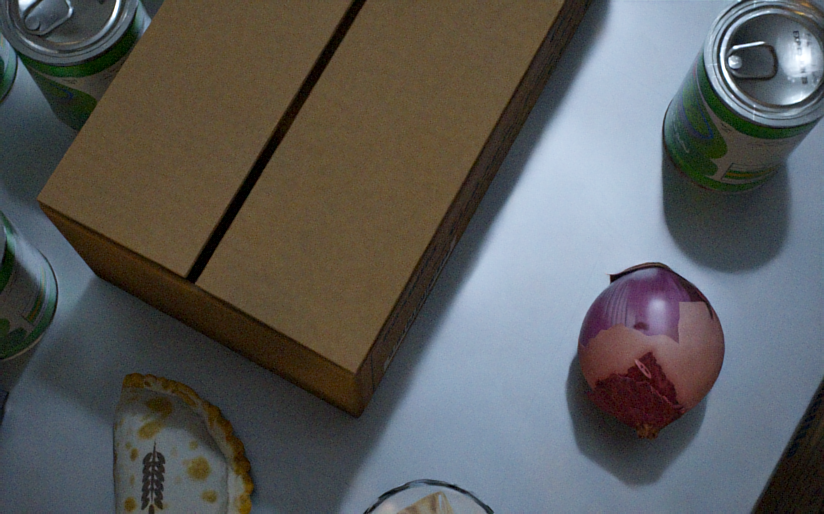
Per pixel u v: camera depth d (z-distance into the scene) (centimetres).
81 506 71.5
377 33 64.1
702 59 67.3
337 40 78.1
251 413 72.8
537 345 73.9
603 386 68.1
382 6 64.4
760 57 66.9
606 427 72.8
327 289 61.1
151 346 73.8
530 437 72.6
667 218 75.9
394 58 63.9
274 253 61.3
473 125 63.4
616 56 78.4
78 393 73.1
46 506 71.5
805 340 74.1
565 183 76.4
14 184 76.2
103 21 67.2
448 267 75.1
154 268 62.0
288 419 72.8
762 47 67.1
